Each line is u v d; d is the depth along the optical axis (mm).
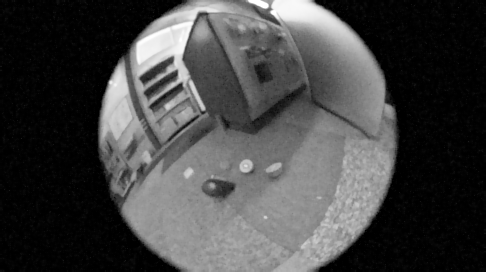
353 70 128
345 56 119
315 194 202
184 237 150
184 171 538
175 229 177
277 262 61
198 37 272
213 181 299
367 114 152
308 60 384
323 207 153
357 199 84
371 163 108
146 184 569
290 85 728
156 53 769
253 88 449
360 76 107
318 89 470
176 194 376
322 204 162
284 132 503
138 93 890
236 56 364
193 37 285
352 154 206
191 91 1682
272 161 385
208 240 156
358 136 230
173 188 424
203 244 137
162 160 908
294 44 380
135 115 984
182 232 171
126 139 822
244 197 295
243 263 74
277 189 279
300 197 221
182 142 1060
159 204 311
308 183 244
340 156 241
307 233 113
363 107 167
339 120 378
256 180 339
